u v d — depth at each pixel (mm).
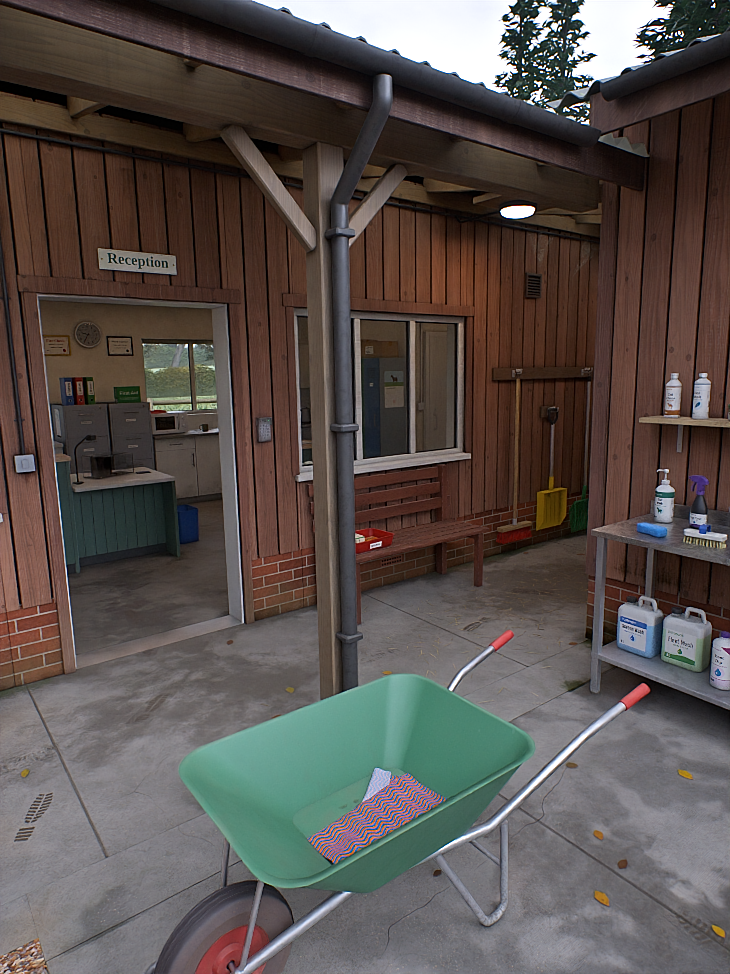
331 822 1859
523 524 5660
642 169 3243
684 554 2734
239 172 3782
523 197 3222
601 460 3642
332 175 2444
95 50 1899
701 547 2755
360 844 1753
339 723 2068
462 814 1700
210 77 2115
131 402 7613
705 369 3134
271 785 1889
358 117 2482
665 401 3187
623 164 3139
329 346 2535
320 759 1997
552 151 2809
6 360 3163
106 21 1678
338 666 2775
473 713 2010
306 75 2046
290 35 1897
